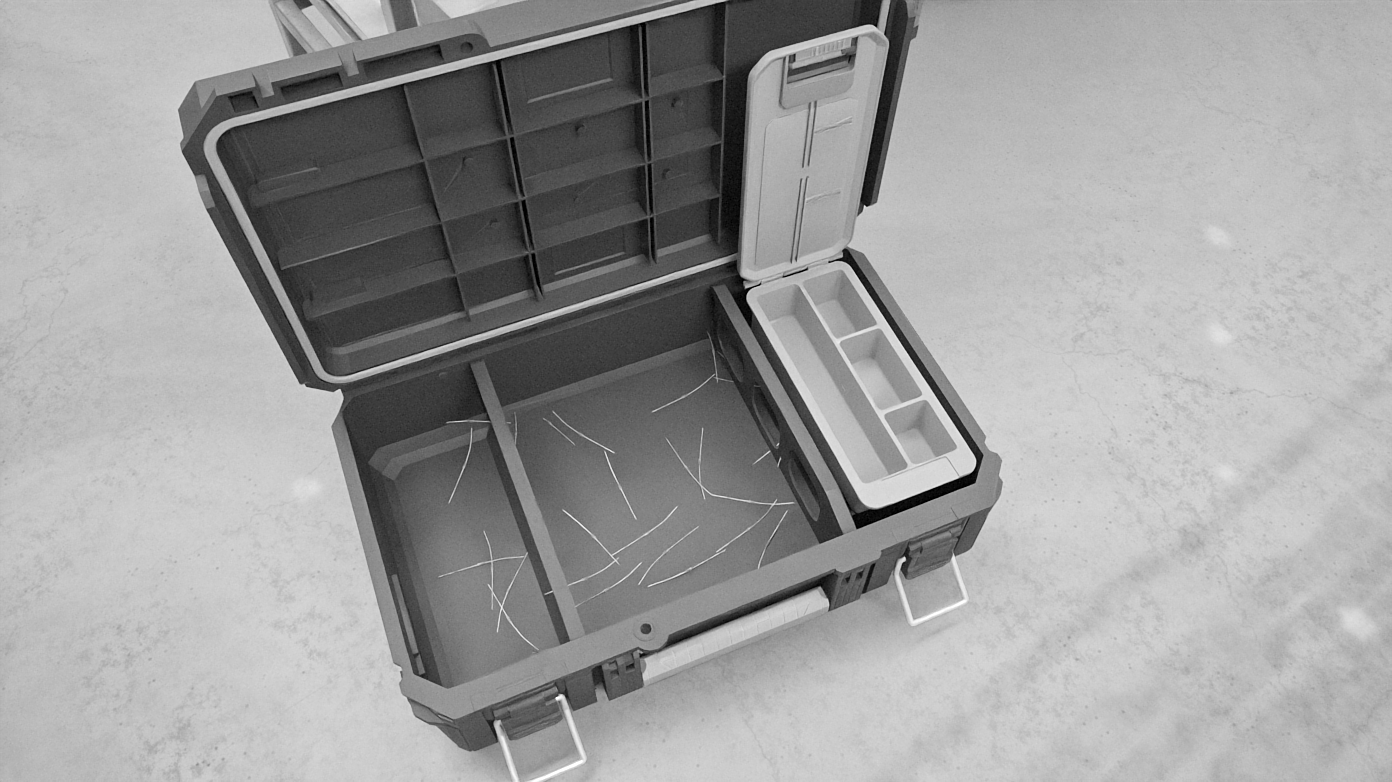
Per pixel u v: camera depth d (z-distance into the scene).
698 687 0.951
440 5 1.151
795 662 0.965
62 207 1.280
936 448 0.994
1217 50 1.459
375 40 0.754
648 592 0.978
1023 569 1.018
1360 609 0.997
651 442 1.070
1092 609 0.995
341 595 0.999
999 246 1.253
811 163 0.949
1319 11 1.509
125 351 1.159
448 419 1.062
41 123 1.363
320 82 0.726
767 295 1.055
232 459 1.082
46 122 1.364
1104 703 0.945
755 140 0.899
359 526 0.903
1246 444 1.099
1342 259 1.244
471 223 0.912
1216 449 1.096
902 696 0.948
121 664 0.960
